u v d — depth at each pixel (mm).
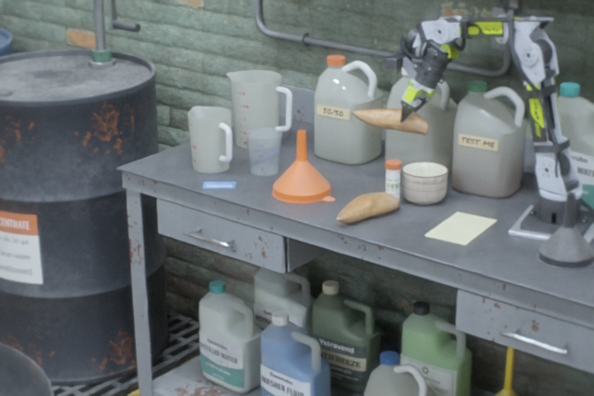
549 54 2667
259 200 2948
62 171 3321
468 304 2600
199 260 4063
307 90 3500
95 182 3365
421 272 2653
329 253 3684
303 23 3485
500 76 3106
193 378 3465
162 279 3712
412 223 2802
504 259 2606
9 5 4303
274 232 2899
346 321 3340
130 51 3974
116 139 3364
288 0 3497
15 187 3345
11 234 3406
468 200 2938
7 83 3478
